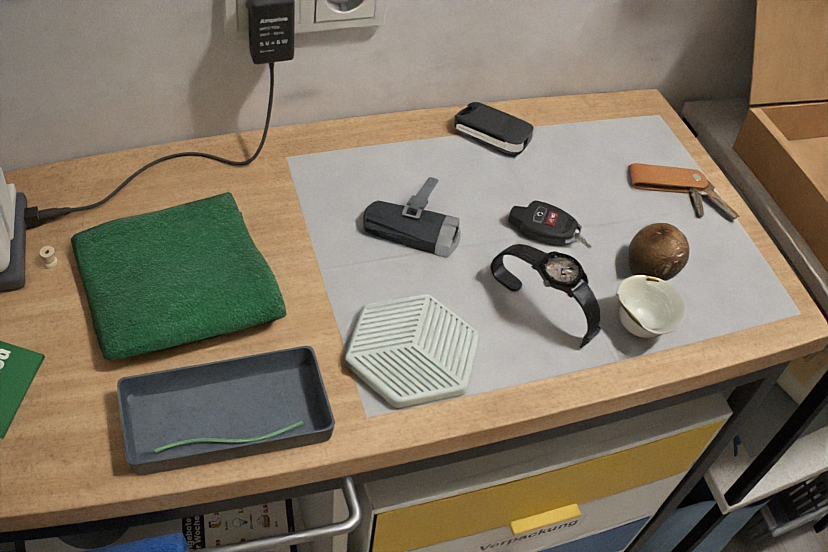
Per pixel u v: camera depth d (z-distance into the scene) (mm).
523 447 764
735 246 764
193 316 611
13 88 679
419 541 800
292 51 713
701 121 933
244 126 807
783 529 1324
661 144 857
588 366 653
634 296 684
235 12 695
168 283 630
